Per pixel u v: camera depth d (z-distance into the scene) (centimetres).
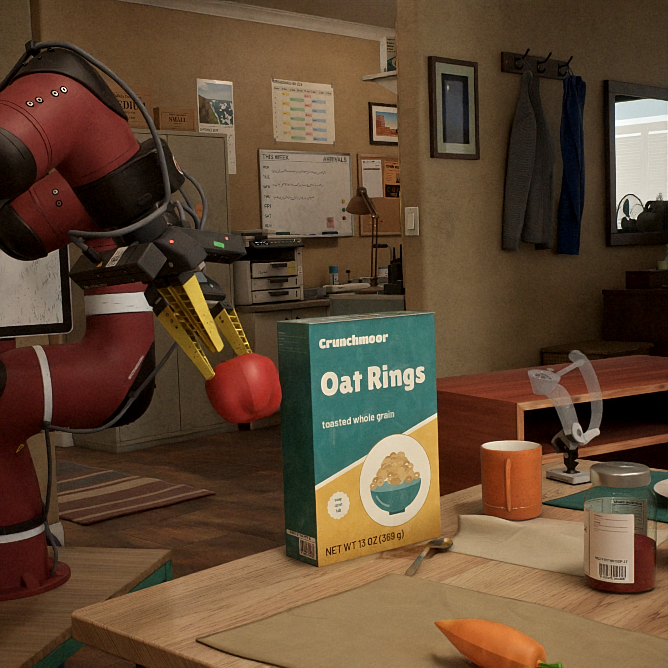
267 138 747.1
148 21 674.6
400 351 136.4
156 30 679.1
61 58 107.9
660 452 290.3
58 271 176.6
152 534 437.5
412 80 437.8
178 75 692.1
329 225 790.6
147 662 108.0
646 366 304.2
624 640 102.6
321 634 107.5
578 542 131.2
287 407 132.9
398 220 843.8
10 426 165.2
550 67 496.7
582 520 147.4
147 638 108.7
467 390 269.5
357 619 111.4
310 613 113.3
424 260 441.9
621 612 111.2
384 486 135.8
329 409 130.2
